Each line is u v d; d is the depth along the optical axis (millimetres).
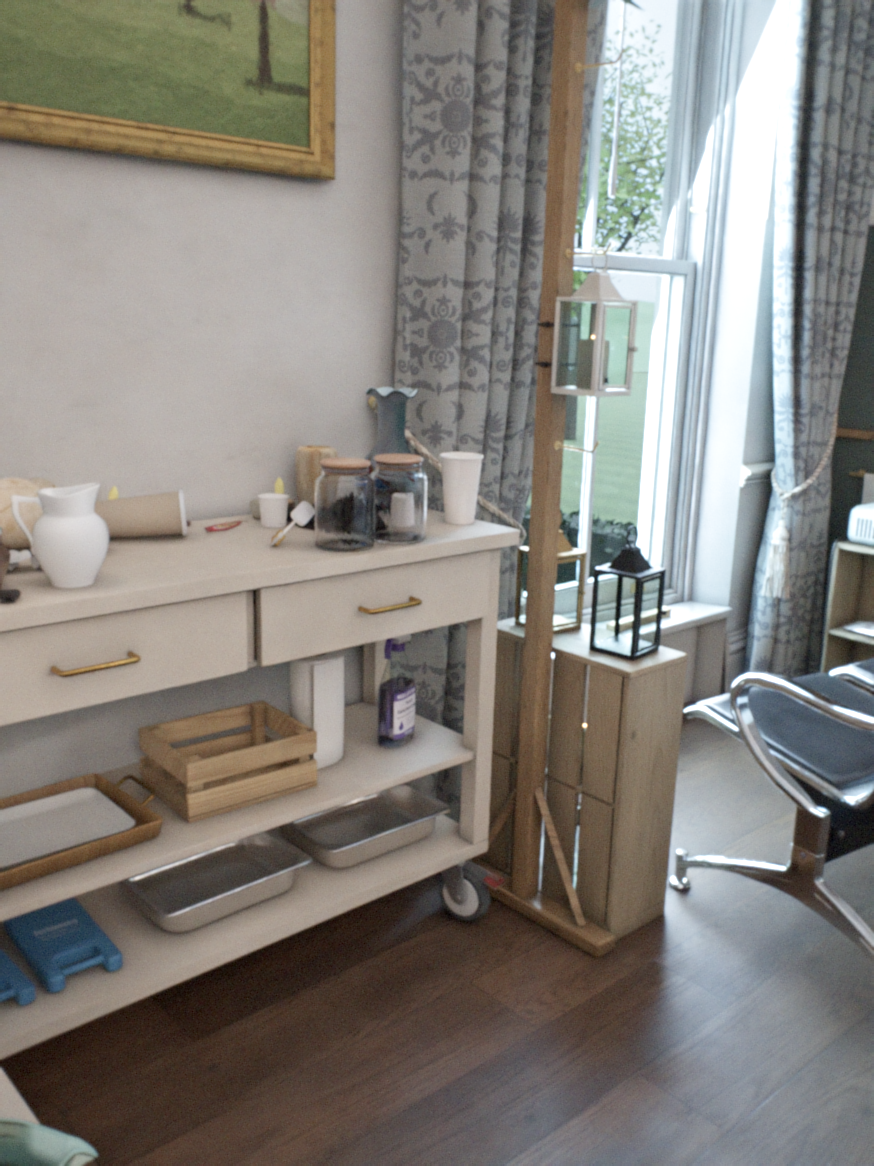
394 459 1947
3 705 1515
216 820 1913
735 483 3530
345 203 2277
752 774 3150
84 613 1554
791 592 3570
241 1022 1985
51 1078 1827
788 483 3486
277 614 1804
